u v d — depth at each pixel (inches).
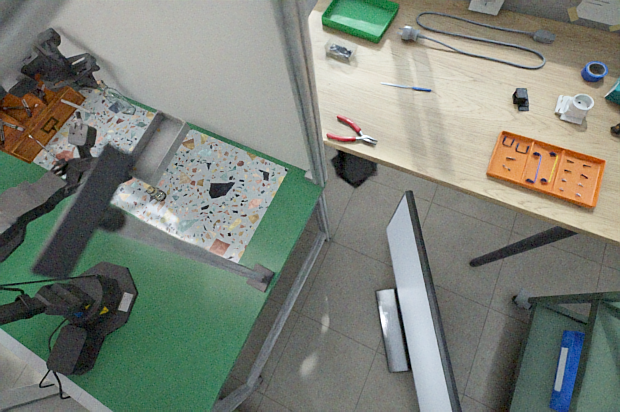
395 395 56.59
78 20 30.23
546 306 51.53
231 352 33.14
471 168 32.25
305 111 23.50
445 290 61.00
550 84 34.09
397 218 50.83
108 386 33.56
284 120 29.16
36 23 6.55
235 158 40.29
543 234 38.79
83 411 39.89
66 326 33.95
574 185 30.38
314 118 25.35
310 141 28.40
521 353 50.60
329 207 69.03
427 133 34.04
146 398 32.74
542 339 51.16
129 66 34.71
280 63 21.68
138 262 37.52
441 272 62.11
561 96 33.10
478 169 32.12
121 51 32.10
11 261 39.60
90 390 33.66
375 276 63.37
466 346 57.64
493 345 57.18
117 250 38.33
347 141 34.71
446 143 33.42
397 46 38.05
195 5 20.31
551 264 60.18
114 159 11.38
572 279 58.96
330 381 58.52
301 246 67.08
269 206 37.73
